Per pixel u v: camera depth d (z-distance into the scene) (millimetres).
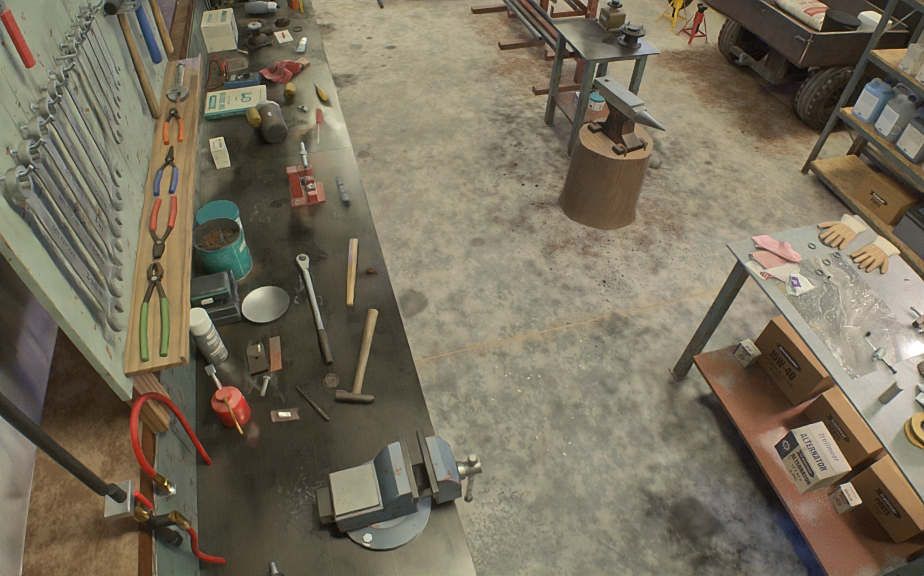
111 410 1154
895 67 2909
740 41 4455
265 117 2299
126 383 968
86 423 1131
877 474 1946
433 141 3920
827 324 1799
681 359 2582
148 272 1110
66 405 1157
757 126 4169
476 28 5169
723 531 2162
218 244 1761
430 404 2535
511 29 5171
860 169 3650
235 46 2934
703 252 3228
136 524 996
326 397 1548
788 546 2113
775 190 3641
